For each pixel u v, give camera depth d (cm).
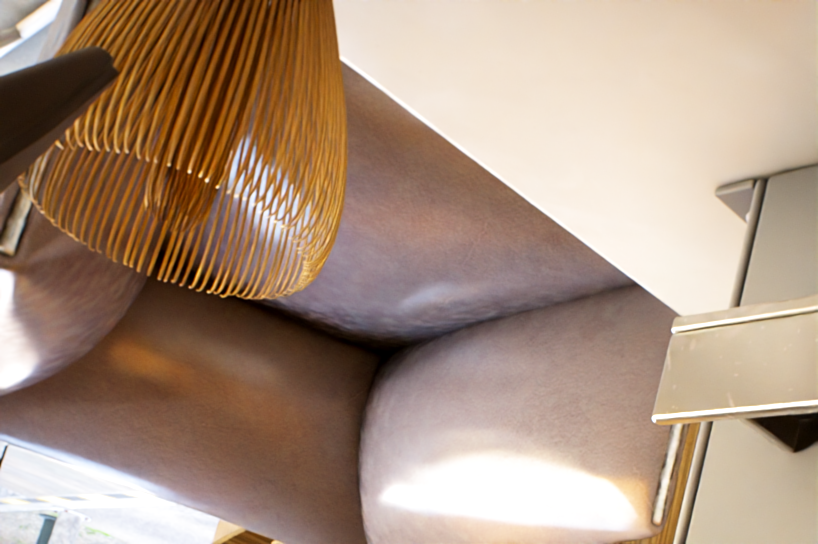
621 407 132.1
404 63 35.1
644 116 34.7
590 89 34.1
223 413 162.2
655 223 40.0
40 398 158.0
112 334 156.5
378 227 130.6
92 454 163.9
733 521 32.3
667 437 130.0
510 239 130.7
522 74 34.2
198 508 173.4
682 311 45.5
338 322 157.0
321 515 174.7
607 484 131.1
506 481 142.8
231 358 160.7
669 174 37.1
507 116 36.4
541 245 131.3
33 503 638.5
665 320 133.1
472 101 36.1
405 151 122.3
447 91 35.9
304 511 173.7
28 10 199.6
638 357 132.8
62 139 103.8
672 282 43.6
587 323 138.1
